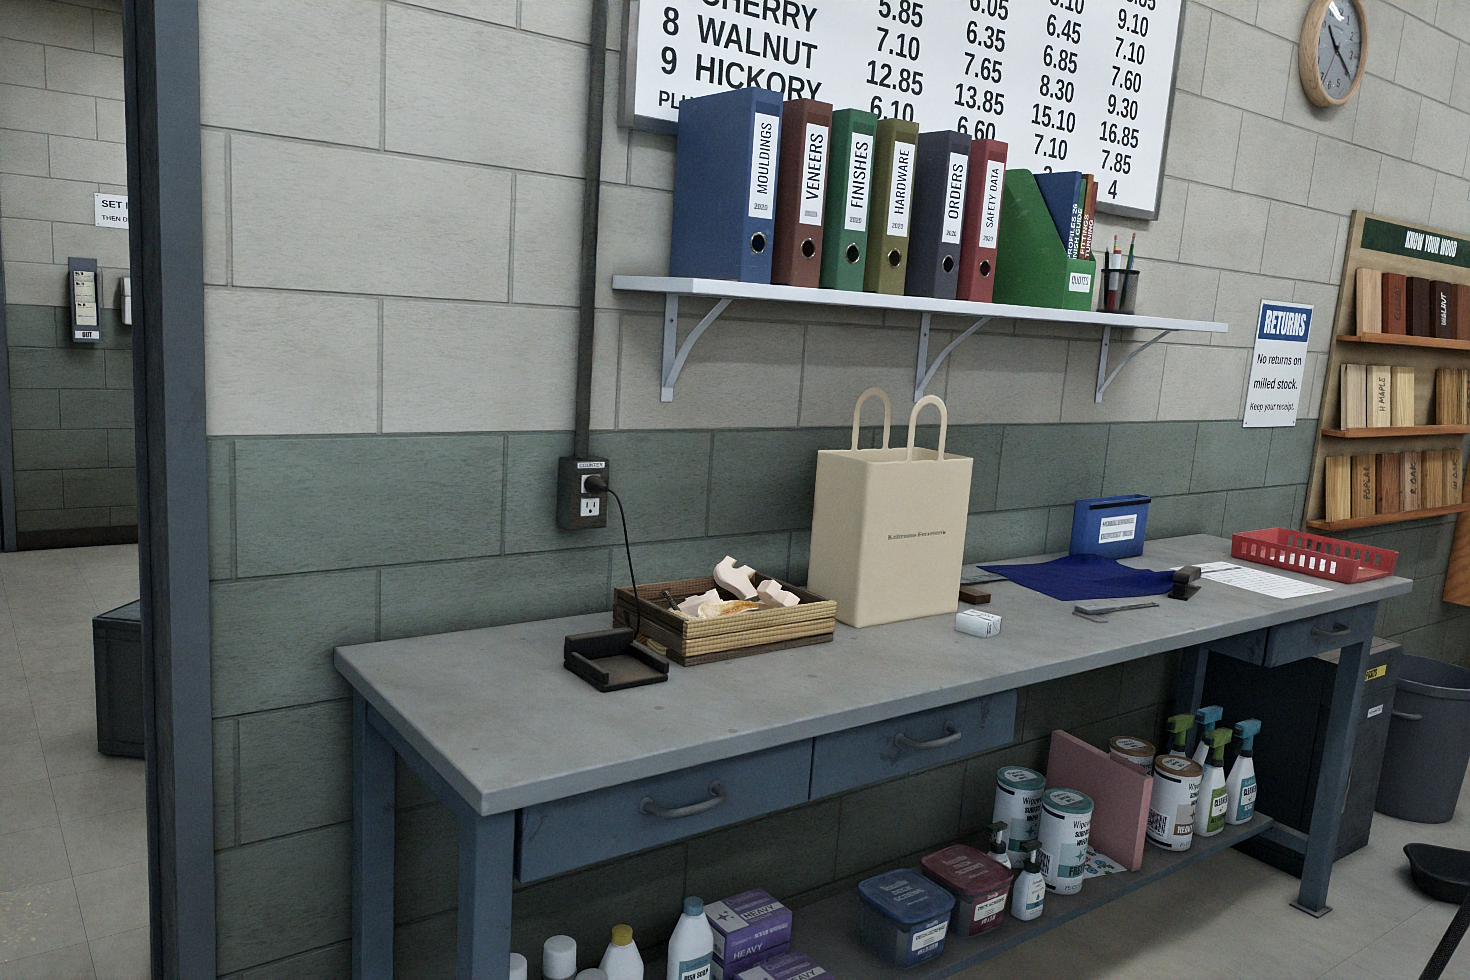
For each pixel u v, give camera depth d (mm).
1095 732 2899
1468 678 3450
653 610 1691
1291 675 2938
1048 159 2343
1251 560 2687
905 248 1859
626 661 1600
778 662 1679
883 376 2192
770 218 1678
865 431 2190
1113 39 2400
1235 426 3046
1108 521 2544
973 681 1660
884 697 1557
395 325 1583
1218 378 2947
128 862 2638
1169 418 2840
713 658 1657
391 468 1618
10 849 2660
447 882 1802
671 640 1653
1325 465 3384
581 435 1776
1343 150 3128
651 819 1400
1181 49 2586
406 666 1551
